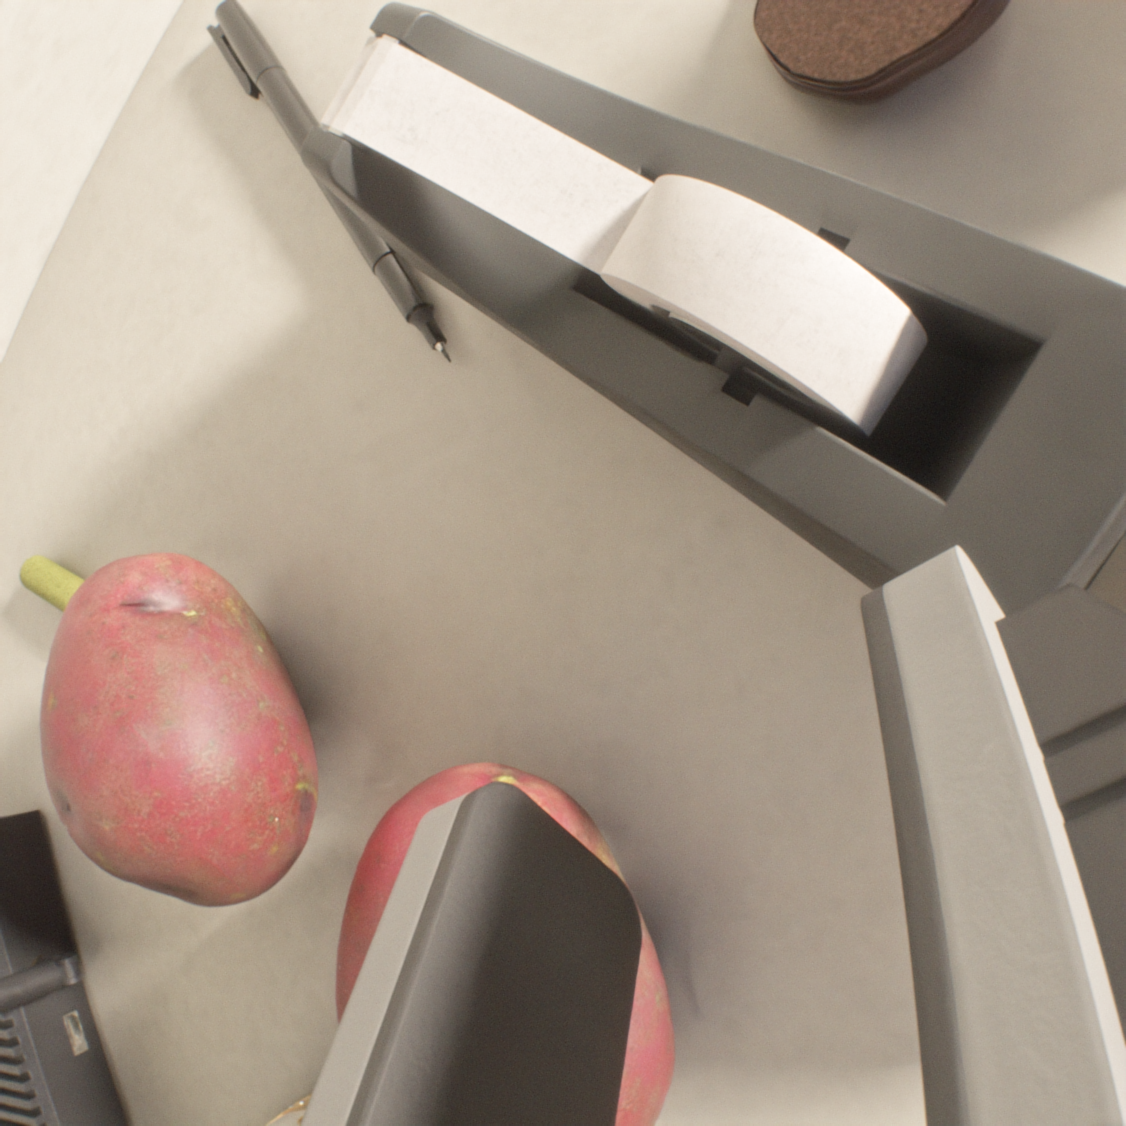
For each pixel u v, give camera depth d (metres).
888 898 0.171
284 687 0.203
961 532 0.114
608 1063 0.063
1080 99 0.156
